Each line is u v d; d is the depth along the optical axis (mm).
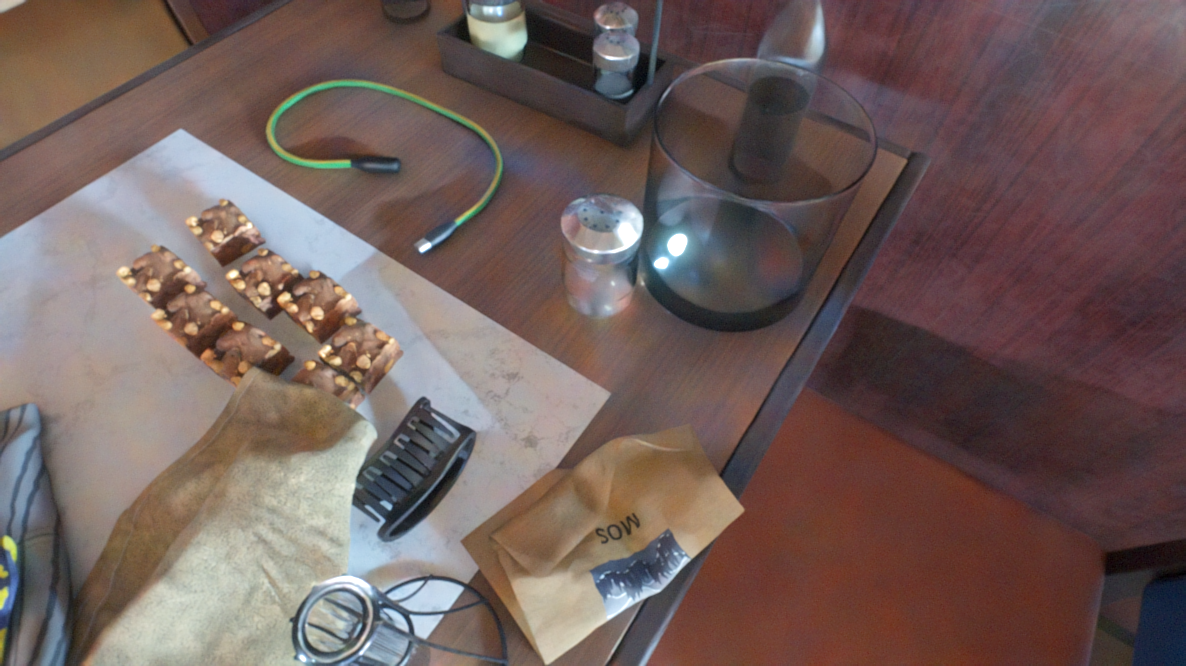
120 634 342
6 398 460
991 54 597
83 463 434
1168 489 827
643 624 384
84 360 479
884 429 765
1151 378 732
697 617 641
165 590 347
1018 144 639
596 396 470
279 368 471
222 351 457
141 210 566
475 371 480
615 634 381
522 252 548
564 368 483
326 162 594
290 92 665
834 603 650
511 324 505
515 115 651
